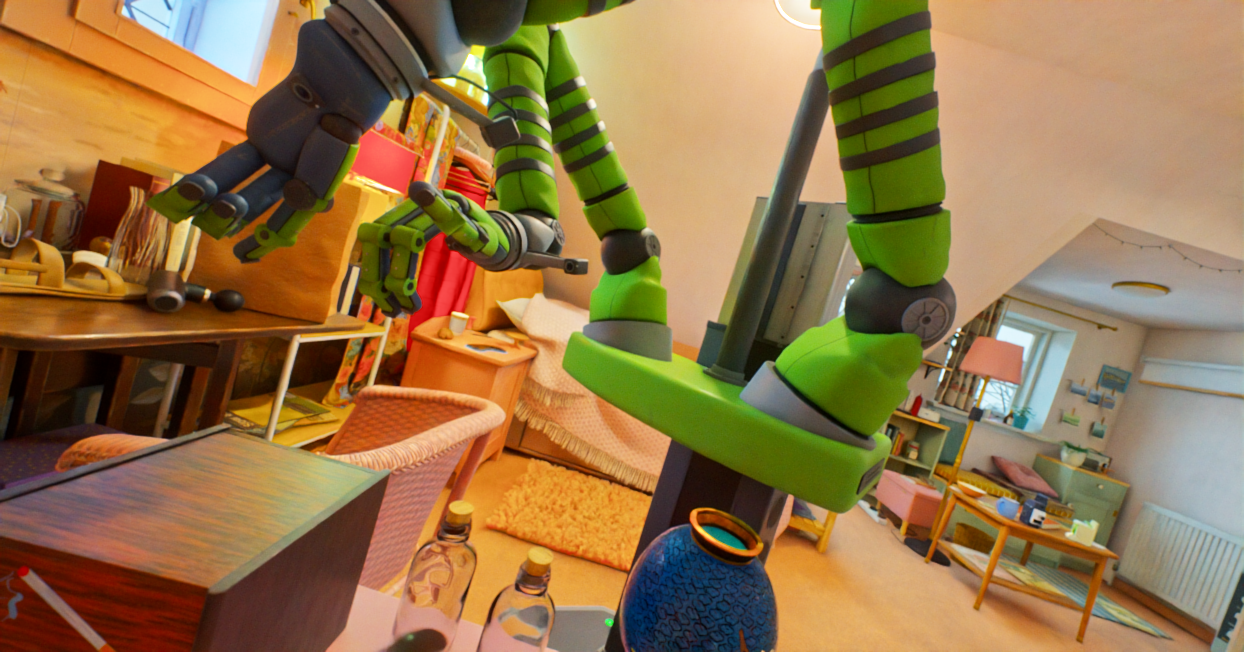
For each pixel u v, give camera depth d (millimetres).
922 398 3394
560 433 2232
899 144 411
